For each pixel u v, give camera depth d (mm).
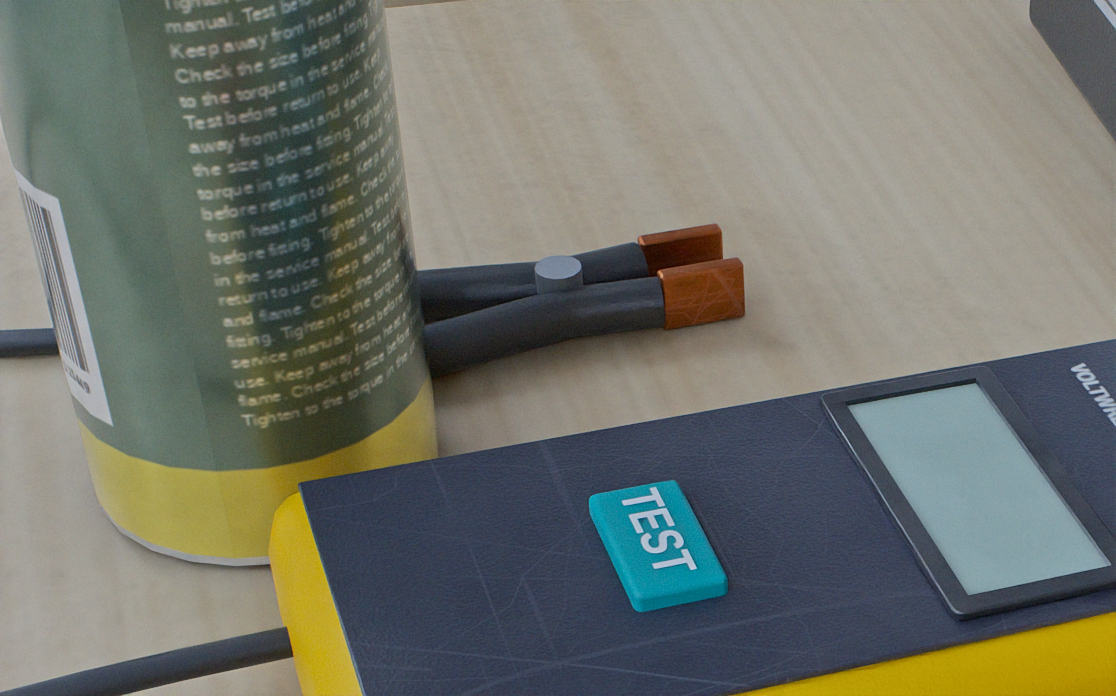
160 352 387
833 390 413
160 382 391
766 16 615
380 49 383
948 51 604
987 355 490
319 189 378
